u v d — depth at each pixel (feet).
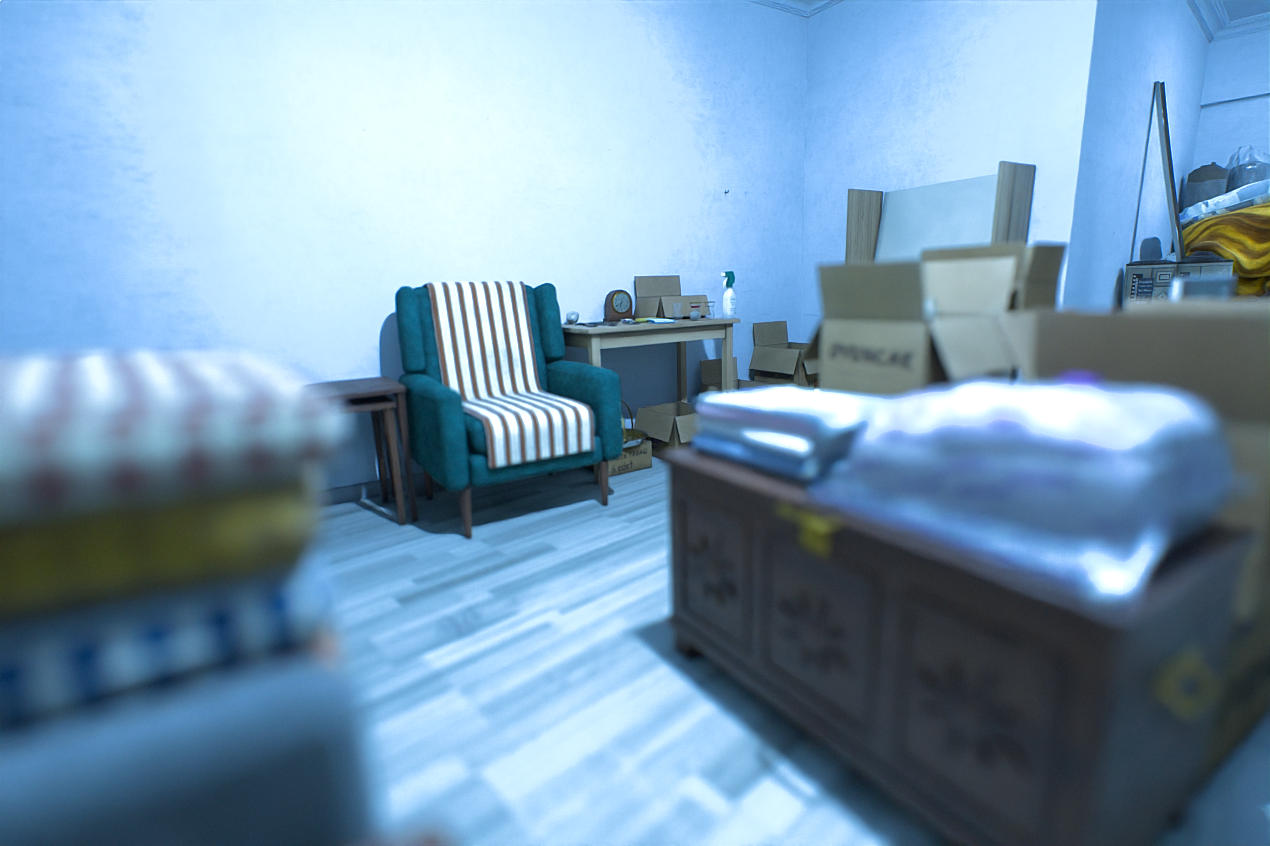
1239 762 3.842
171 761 1.580
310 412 2.077
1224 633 3.184
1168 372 3.425
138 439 1.775
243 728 1.669
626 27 10.430
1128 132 10.598
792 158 12.858
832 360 5.411
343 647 5.426
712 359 12.335
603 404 8.328
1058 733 2.616
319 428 2.096
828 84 12.284
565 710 4.519
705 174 11.767
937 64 10.422
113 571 1.806
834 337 5.358
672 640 5.369
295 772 1.724
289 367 8.597
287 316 8.484
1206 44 14.337
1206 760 3.590
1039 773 2.727
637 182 11.021
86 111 7.090
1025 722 2.748
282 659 2.208
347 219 8.680
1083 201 9.341
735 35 11.615
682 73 11.145
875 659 3.409
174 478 1.843
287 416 2.023
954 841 3.367
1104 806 2.615
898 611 3.216
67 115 7.012
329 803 1.798
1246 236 10.999
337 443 2.174
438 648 5.363
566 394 9.147
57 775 1.489
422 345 8.502
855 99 11.824
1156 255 13.747
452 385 8.809
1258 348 3.095
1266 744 3.980
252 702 1.716
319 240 8.539
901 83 11.004
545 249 10.308
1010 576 2.682
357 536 7.933
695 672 4.913
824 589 3.657
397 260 9.114
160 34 7.320
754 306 12.967
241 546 1.969
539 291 9.519
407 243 9.150
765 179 12.566
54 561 1.728
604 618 5.763
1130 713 2.597
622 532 7.781
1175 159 13.715
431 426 7.480
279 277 8.360
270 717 1.705
